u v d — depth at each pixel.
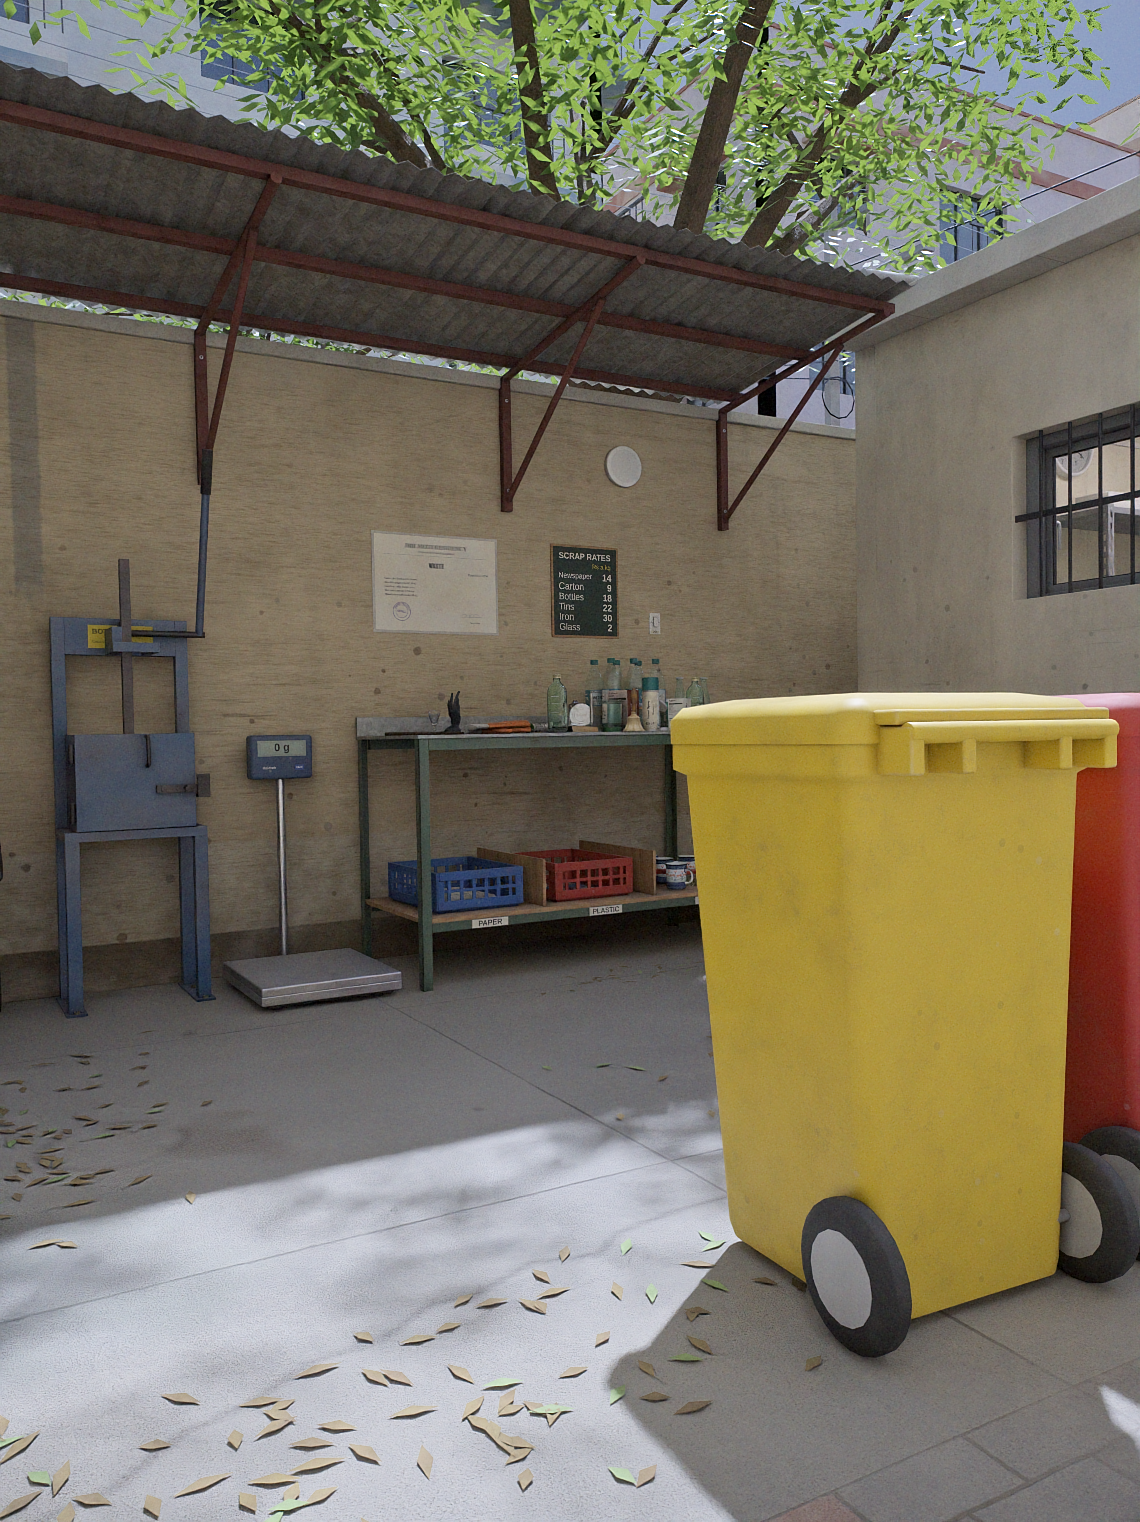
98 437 3.881
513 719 4.609
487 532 4.585
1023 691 4.294
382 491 4.369
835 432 5.436
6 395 3.746
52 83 2.808
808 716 1.589
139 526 3.948
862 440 4.981
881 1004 1.572
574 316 4.070
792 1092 1.711
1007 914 1.673
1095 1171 1.722
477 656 4.570
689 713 1.877
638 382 4.780
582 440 4.791
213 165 3.104
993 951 1.663
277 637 4.182
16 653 3.769
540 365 4.556
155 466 3.971
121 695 3.926
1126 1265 1.691
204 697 4.059
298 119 6.005
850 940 1.572
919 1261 1.617
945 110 5.121
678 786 5.050
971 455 4.475
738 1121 1.845
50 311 3.789
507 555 4.629
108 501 3.899
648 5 4.828
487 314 4.168
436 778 4.492
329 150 3.156
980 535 4.447
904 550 4.787
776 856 1.702
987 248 4.202
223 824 4.097
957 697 1.650
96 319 3.856
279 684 4.188
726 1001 1.849
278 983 3.598
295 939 4.229
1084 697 1.915
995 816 1.656
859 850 1.557
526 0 4.926
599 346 4.491
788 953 1.694
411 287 3.835
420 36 5.333
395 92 5.153
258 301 3.936
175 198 3.308
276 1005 3.564
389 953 4.407
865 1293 1.521
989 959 1.659
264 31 4.667
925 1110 1.613
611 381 4.729
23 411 3.771
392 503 4.389
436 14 4.530
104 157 3.107
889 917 1.573
